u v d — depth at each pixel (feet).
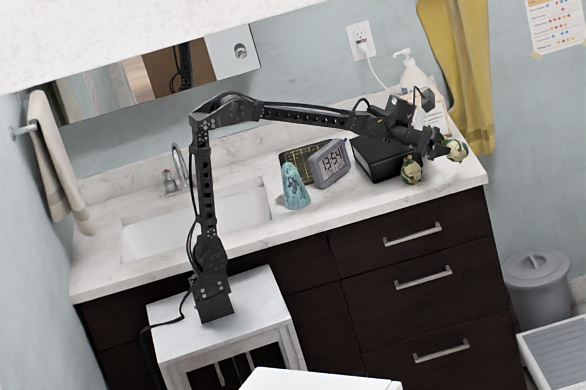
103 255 11.780
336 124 10.739
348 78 12.729
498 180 13.414
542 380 12.370
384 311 11.797
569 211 13.678
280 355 11.846
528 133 13.235
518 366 12.241
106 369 11.667
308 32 12.479
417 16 12.556
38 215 10.987
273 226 11.418
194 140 10.317
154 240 12.533
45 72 4.037
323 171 11.794
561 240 13.812
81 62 4.038
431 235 11.534
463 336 12.021
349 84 12.757
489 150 12.709
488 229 11.584
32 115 10.944
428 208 11.417
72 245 12.175
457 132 12.169
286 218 11.492
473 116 12.731
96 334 11.505
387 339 11.926
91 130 12.604
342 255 11.500
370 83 12.782
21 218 10.276
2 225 9.548
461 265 11.702
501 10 12.644
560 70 12.991
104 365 11.648
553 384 12.256
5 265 9.277
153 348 11.641
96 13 3.980
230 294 11.069
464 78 12.584
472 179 11.285
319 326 11.773
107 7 3.977
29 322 9.505
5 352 8.565
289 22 12.413
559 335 12.935
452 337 12.009
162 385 11.814
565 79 13.039
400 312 11.823
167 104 12.596
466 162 11.560
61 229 11.854
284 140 12.850
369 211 11.283
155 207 12.422
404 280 11.689
